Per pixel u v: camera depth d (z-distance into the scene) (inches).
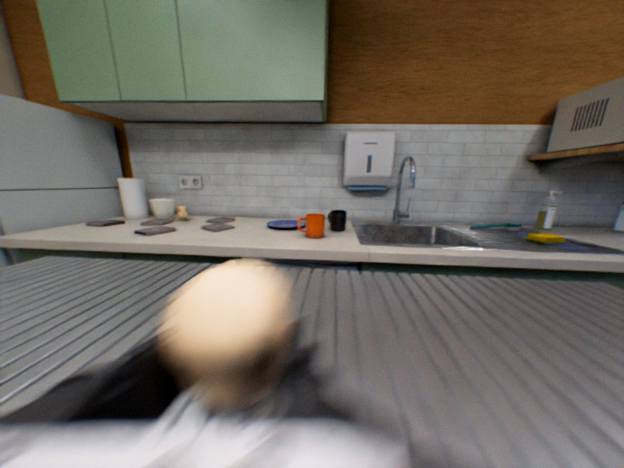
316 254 28.65
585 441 8.86
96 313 16.59
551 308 18.56
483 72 43.72
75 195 42.28
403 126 46.58
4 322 15.35
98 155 46.18
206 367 2.60
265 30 33.26
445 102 45.36
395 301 19.07
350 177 45.73
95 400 2.36
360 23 43.15
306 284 21.90
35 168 36.48
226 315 2.82
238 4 32.72
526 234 40.60
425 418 9.61
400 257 28.02
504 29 41.90
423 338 14.60
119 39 34.82
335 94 46.32
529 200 48.38
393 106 46.14
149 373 2.97
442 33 42.67
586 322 16.64
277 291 3.26
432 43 43.15
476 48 42.88
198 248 29.53
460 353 13.34
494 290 21.45
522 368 12.34
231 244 30.12
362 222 48.20
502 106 44.87
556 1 40.44
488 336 14.89
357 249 28.98
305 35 33.08
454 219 50.36
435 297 19.88
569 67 42.63
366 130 47.22
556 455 8.51
